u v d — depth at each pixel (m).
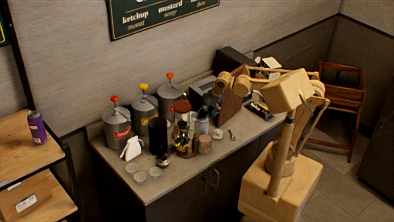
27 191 1.837
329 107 3.327
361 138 3.778
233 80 1.995
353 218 3.070
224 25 2.604
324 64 3.467
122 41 2.126
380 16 3.252
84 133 2.274
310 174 2.223
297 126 2.002
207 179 2.314
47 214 1.893
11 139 1.757
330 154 3.596
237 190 2.653
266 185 2.151
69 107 2.114
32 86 1.909
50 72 1.935
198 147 2.289
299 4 3.056
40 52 1.848
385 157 2.999
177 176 2.115
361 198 3.223
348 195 3.242
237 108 2.517
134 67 2.274
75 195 1.883
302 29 3.266
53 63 1.921
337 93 3.226
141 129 2.311
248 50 2.918
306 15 3.200
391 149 2.934
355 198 3.221
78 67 2.026
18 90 1.871
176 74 2.536
